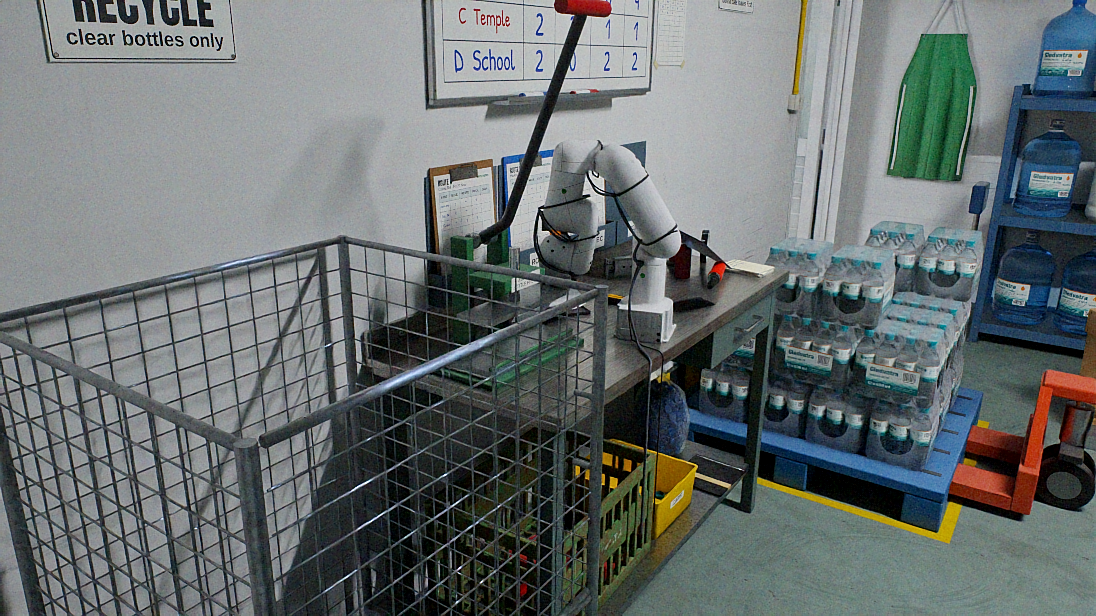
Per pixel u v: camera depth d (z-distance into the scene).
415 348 1.757
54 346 1.169
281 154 1.439
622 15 2.312
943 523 2.621
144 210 1.246
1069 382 2.658
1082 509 2.712
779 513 2.671
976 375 3.865
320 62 1.474
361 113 1.578
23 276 1.117
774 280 2.331
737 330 2.197
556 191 1.714
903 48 4.593
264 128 1.399
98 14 1.134
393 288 1.742
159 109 1.237
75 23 1.112
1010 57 4.303
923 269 3.000
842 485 2.851
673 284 2.276
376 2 1.559
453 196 1.835
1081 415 2.648
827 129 4.756
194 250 1.329
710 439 3.188
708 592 2.272
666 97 2.673
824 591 2.281
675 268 2.336
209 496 1.390
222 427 1.437
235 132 1.354
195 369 1.370
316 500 1.663
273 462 1.549
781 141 3.746
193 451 1.396
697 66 2.832
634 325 1.806
